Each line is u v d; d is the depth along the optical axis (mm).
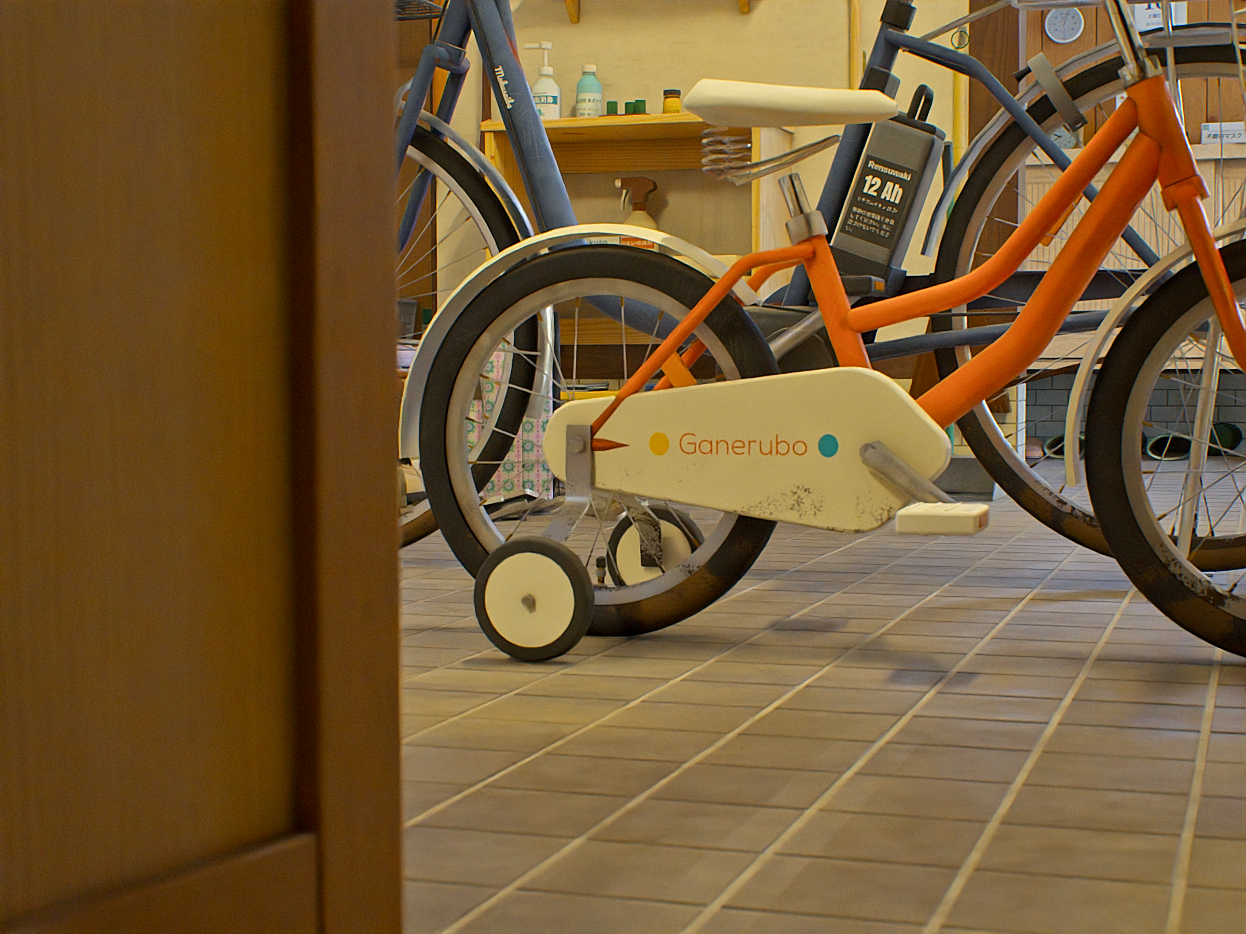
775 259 1908
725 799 1258
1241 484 4497
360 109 638
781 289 2634
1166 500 3983
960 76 4200
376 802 655
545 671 1789
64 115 540
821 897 1029
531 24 4547
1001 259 1867
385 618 657
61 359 541
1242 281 1799
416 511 2746
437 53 2652
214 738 599
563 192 2657
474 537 2093
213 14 591
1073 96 2428
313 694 629
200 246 589
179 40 579
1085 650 1910
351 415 638
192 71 584
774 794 1275
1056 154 2387
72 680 548
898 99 4287
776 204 4229
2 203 522
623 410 1944
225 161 597
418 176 2777
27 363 531
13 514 528
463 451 2061
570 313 4554
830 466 1881
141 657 571
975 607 2248
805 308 2532
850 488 1876
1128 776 1327
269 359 617
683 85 4439
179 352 582
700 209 4442
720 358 1962
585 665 1824
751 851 1128
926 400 1895
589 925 979
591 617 1823
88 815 554
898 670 1789
